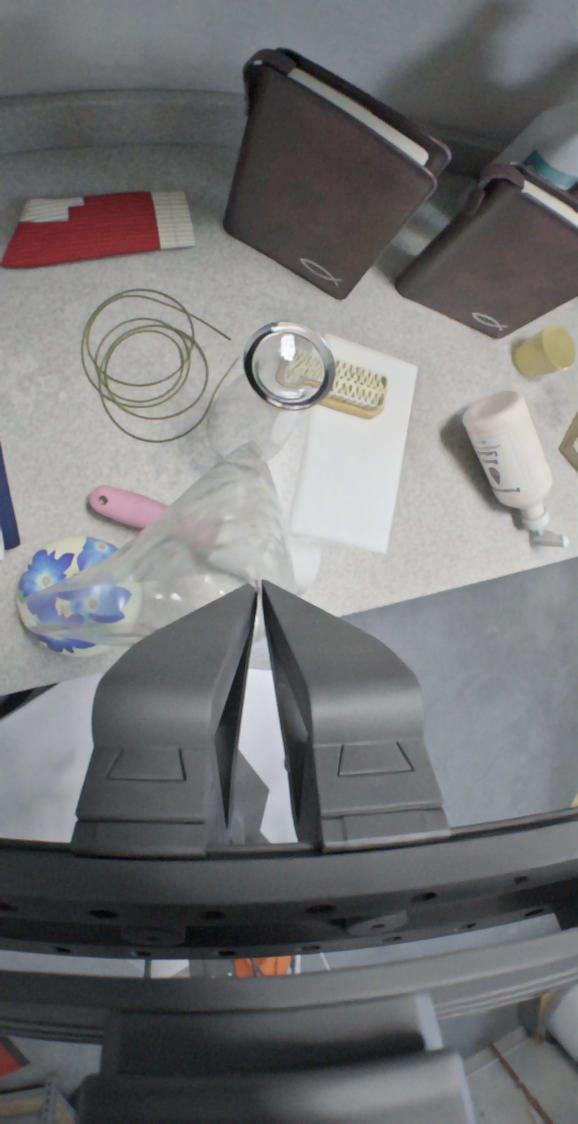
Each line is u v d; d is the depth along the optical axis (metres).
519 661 1.748
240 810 0.529
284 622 0.103
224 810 0.097
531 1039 2.023
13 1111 1.115
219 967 0.334
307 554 0.433
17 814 0.489
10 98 0.282
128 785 0.063
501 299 0.451
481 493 0.549
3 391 0.371
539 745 1.838
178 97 0.333
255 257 0.434
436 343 0.512
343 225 0.355
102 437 0.406
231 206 0.381
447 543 0.539
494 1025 2.029
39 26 0.226
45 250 0.358
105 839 0.056
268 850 0.061
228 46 0.294
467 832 0.065
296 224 0.374
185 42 0.280
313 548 0.443
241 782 0.572
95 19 0.236
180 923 0.056
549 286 0.408
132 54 0.280
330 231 0.368
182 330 0.419
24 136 0.321
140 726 0.068
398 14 0.276
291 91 0.242
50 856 0.056
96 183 0.371
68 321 0.383
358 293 0.475
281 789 0.601
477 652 1.672
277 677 0.118
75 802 0.513
